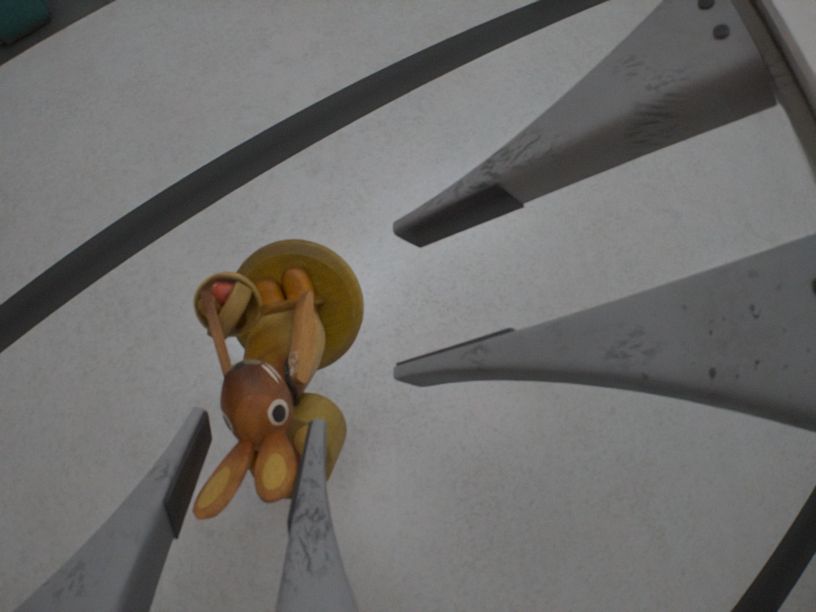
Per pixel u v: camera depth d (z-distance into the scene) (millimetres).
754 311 93
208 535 322
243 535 325
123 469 330
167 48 471
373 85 472
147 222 400
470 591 326
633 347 109
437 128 460
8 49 718
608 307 116
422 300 399
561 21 539
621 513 353
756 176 489
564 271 420
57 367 350
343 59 482
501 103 479
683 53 116
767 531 354
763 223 466
